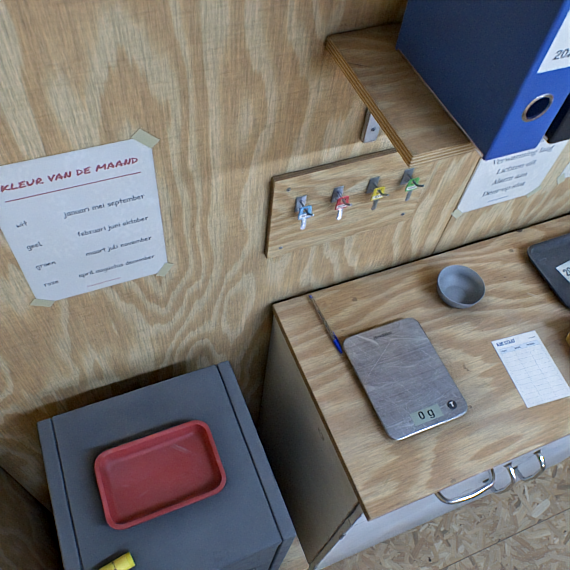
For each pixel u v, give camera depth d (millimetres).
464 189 1150
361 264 1234
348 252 1172
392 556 1797
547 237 1365
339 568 1766
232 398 1146
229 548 997
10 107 635
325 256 1150
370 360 1129
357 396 1105
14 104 634
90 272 912
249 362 1419
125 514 1010
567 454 1760
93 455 1064
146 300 1035
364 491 1009
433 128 637
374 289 1244
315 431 1183
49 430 1082
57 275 888
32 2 556
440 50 632
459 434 1081
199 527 1012
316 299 1218
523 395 1134
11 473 1409
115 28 609
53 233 813
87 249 866
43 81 625
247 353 1373
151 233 893
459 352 1176
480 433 1085
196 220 910
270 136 824
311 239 1056
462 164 1072
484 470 1050
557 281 1291
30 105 642
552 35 495
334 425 1070
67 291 928
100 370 1172
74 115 674
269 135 821
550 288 1284
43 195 751
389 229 1161
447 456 1056
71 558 969
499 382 1147
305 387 1161
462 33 592
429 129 636
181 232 919
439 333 1197
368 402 1101
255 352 1386
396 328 1174
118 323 1060
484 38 565
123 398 1128
